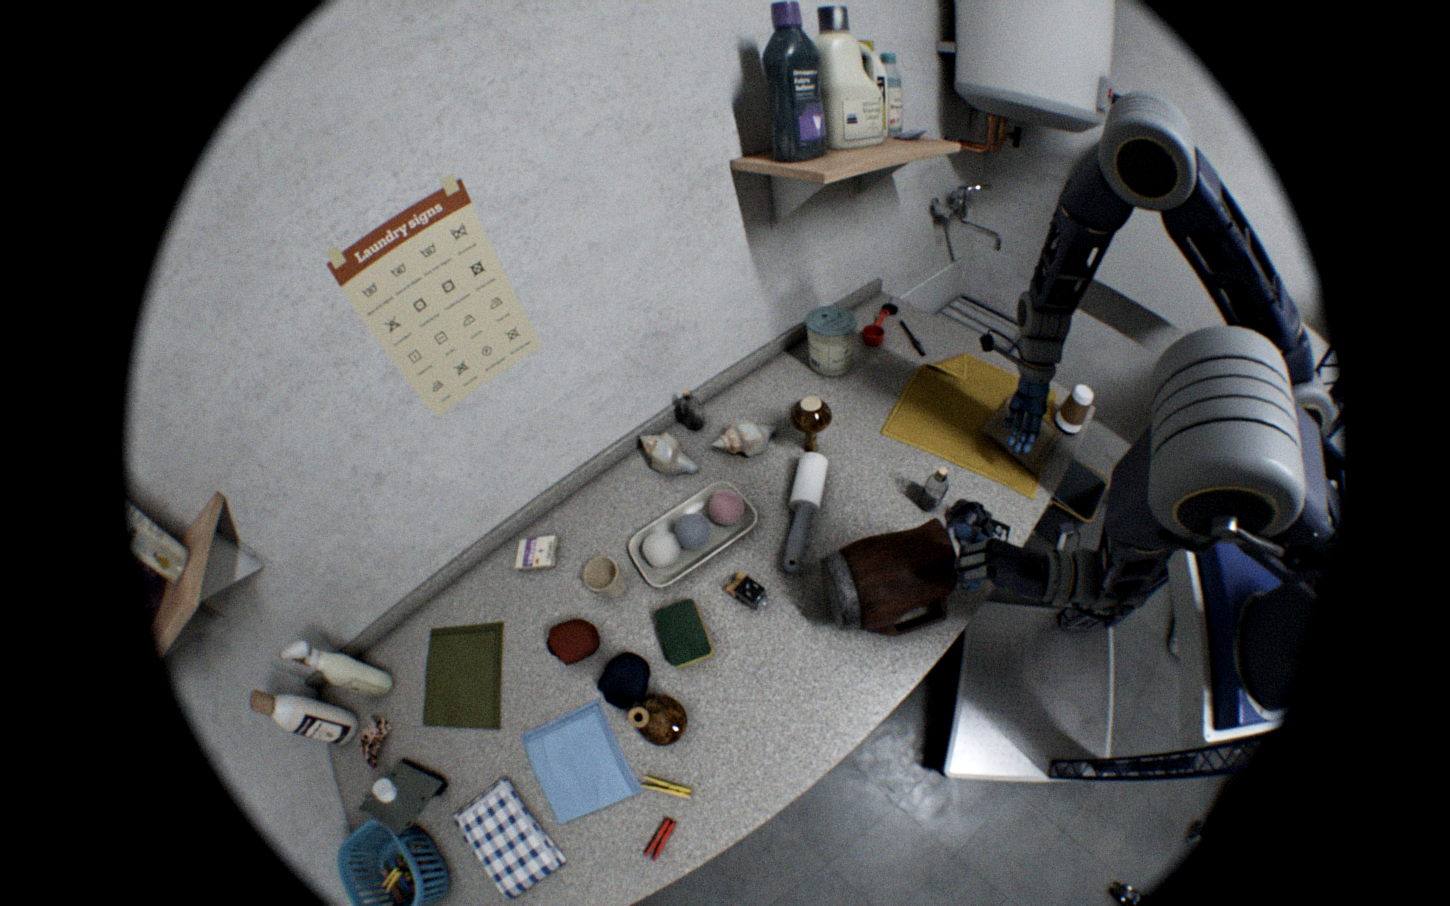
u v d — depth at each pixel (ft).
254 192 0.654
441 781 1.433
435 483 1.975
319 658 1.414
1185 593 0.956
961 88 2.268
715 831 1.337
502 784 1.467
